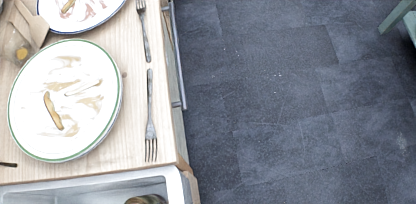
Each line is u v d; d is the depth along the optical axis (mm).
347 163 1379
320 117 1467
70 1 590
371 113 1474
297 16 1697
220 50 1607
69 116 491
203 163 1386
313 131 1441
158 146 493
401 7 1408
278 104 1493
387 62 1591
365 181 1344
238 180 1356
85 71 523
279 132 1440
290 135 1434
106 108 482
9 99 484
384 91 1522
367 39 1647
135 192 719
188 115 1472
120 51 561
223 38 1635
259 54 1599
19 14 604
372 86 1533
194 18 1686
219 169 1375
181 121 1234
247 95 1511
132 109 517
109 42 569
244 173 1368
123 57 556
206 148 1412
